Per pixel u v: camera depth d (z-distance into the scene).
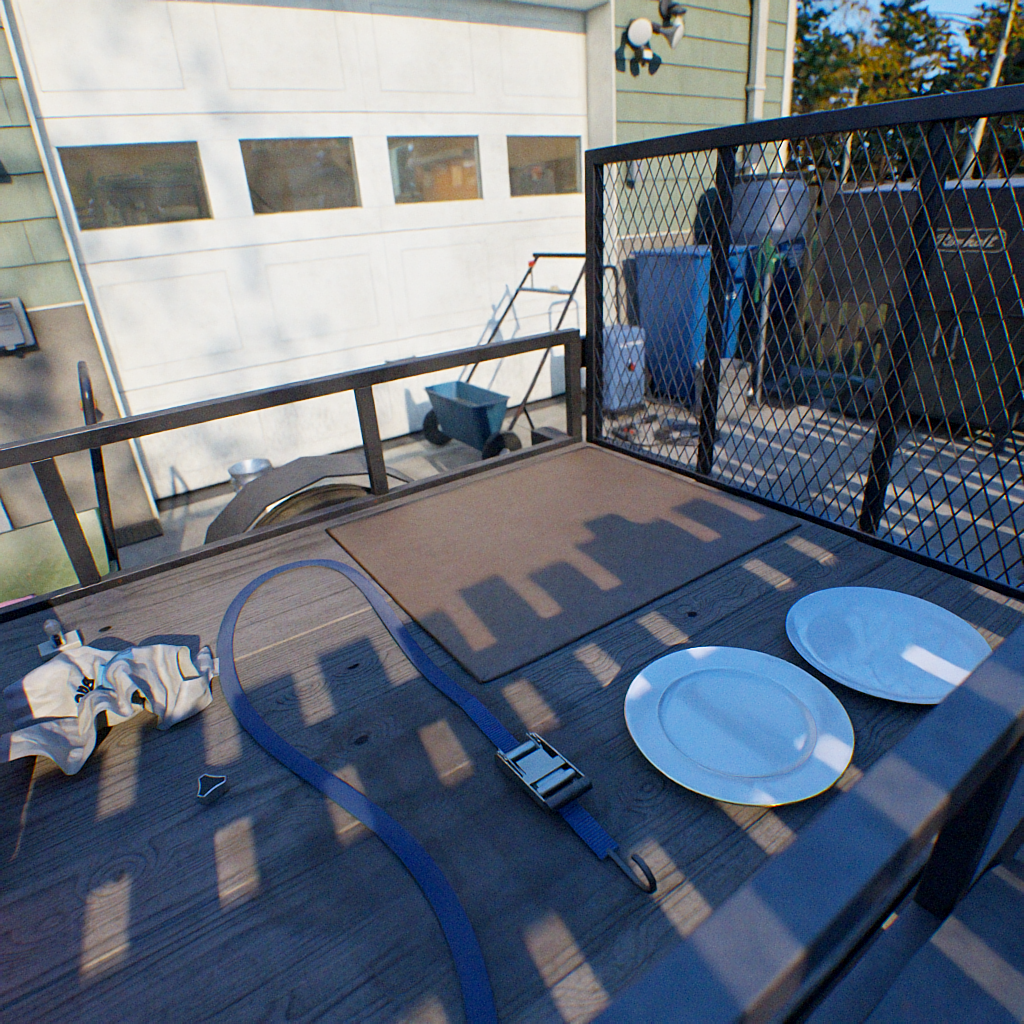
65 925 0.590
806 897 0.277
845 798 0.323
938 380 2.869
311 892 0.617
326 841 0.670
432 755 0.767
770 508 1.312
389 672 0.919
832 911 0.270
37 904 0.611
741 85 3.849
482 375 3.710
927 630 0.900
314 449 3.281
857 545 1.153
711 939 0.264
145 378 2.735
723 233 1.251
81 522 1.656
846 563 1.100
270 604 1.106
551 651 0.932
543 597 1.056
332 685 0.901
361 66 2.804
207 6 2.411
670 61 3.495
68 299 2.328
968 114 0.848
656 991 0.247
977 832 0.480
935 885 0.525
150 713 0.871
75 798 0.737
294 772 0.750
